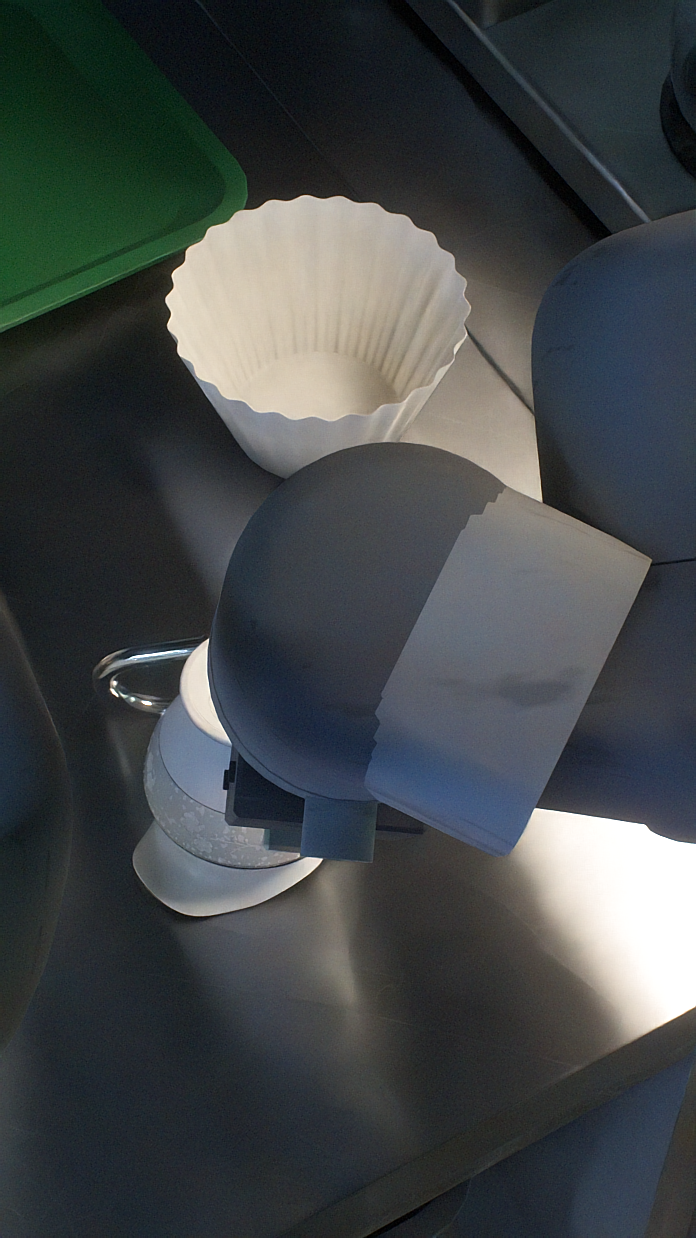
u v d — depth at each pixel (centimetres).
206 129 131.1
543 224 129.9
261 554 52.0
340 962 104.7
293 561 51.7
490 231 129.6
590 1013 103.4
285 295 122.4
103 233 129.0
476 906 106.3
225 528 118.2
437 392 123.2
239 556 52.5
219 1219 98.1
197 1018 103.2
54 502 119.0
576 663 51.5
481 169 132.3
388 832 66.9
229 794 70.5
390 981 104.2
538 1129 106.0
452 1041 102.6
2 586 116.1
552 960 104.8
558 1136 160.0
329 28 138.7
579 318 54.1
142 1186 98.9
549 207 130.7
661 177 125.5
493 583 51.7
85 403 122.7
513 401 122.9
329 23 138.9
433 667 51.5
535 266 128.2
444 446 121.2
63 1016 103.2
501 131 134.0
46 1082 101.5
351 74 136.5
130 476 120.0
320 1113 100.8
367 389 123.2
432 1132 100.3
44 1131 100.3
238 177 129.0
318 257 121.3
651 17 132.4
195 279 118.1
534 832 108.5
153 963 104.7
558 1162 162.4
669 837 55.4
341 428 112.9
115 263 125.4
